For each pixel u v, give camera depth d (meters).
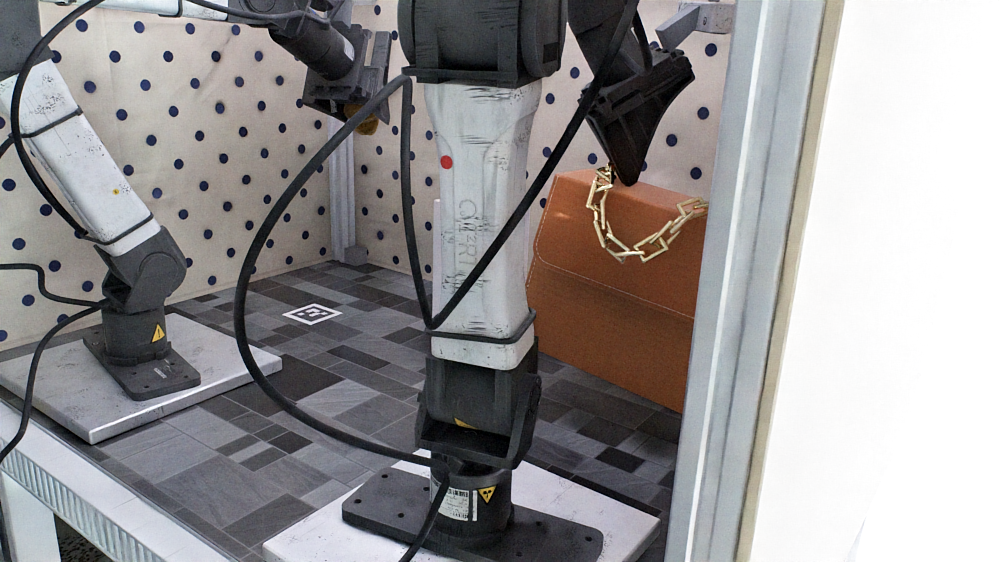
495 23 0.438
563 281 0.761
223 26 1.051
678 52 0.702
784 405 0.300
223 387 0.824
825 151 0.265
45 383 0.801
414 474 0.644
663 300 0.702
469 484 0.542
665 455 0.736
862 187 0.332
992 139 1.062
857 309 0.390
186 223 1.070
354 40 0.961
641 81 0.689
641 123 0.729
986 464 1.162
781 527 0.350
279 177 1.182
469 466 0.546
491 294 0.510
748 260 0.287
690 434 0.312
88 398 0.773
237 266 1.155
